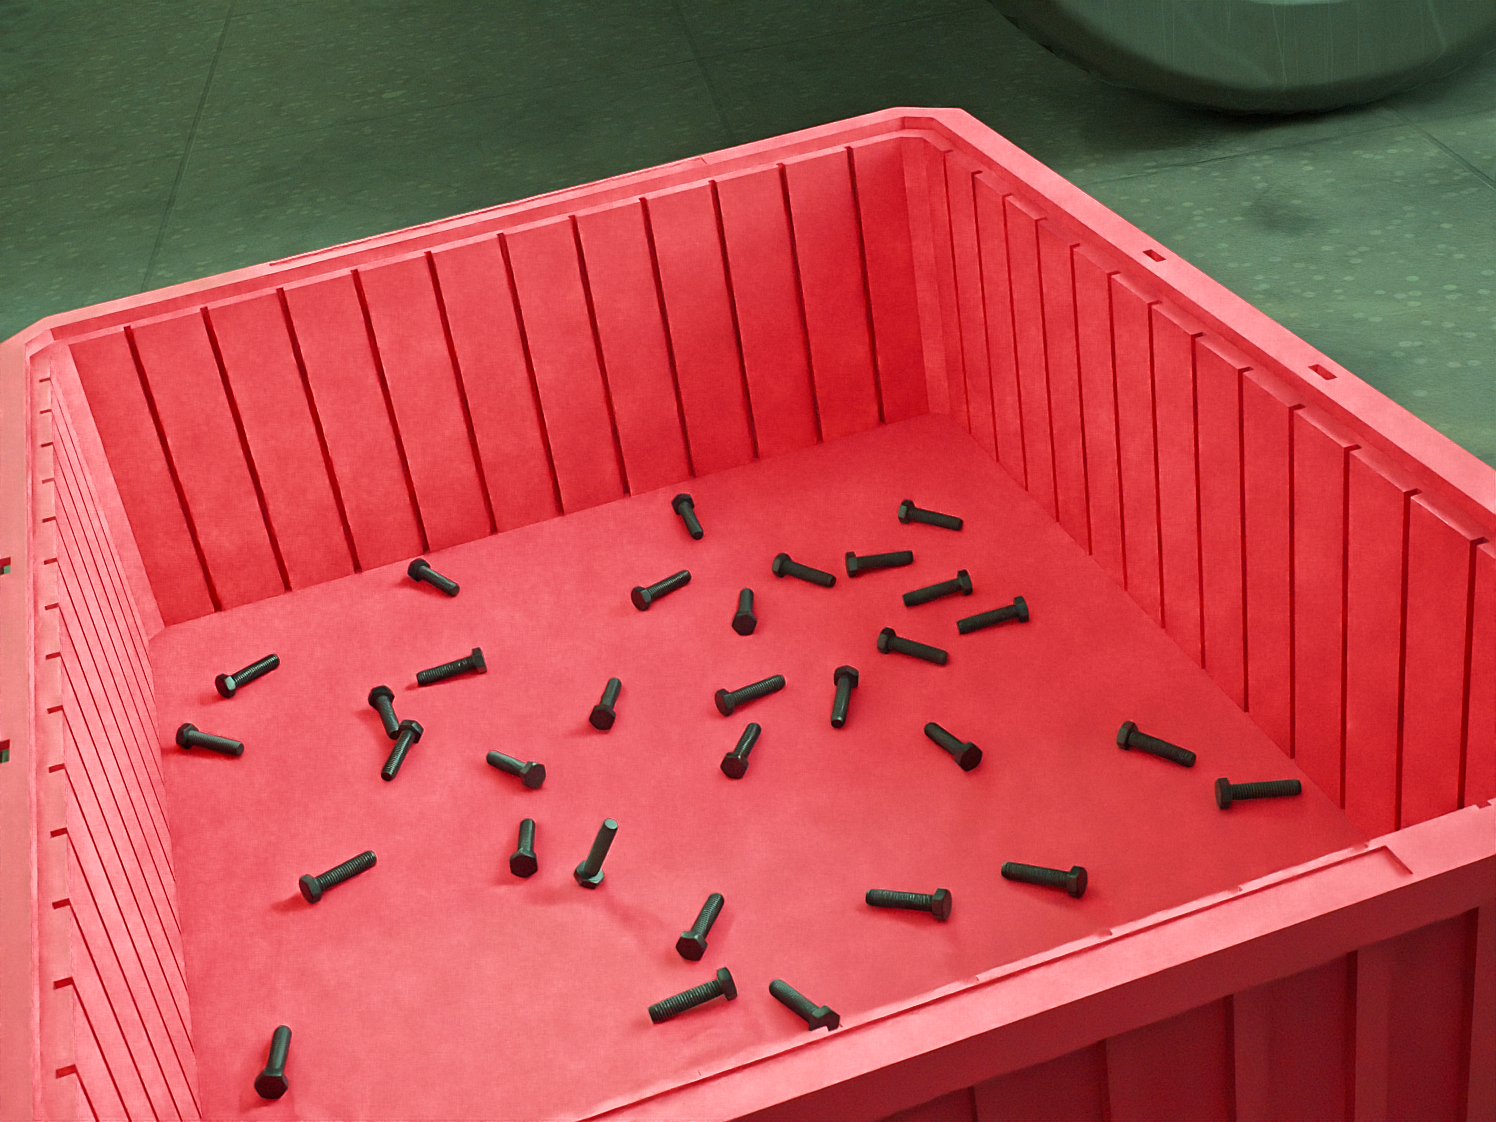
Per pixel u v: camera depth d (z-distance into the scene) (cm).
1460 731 61.0
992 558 87.6
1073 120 133.7
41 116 169.5
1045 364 85.5
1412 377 97.0
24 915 51.2
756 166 92.1
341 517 93.4
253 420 89.5
